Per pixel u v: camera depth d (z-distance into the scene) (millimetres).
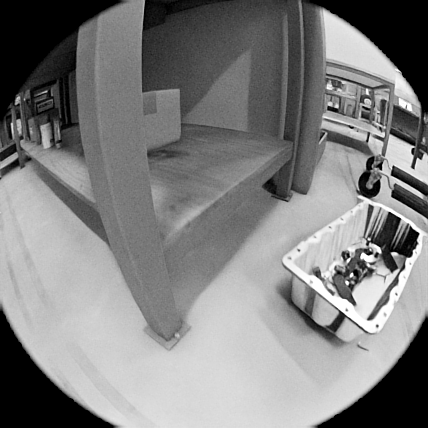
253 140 621
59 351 272
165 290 280
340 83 3317
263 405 233
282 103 670
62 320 339
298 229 625
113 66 114
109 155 148
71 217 663
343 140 1756
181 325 364
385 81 915
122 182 169
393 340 275
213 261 524
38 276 425
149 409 220
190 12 599
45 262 473
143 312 307
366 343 297
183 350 332
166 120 538
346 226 462
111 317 374
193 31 660
